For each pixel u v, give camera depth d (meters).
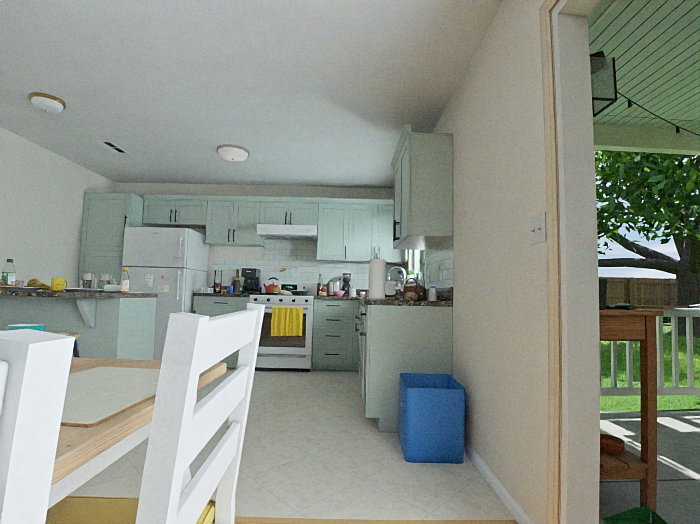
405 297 2.601
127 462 1.922
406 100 2.775
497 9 1.841
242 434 0.808
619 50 2.114
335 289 4.658
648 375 1.572
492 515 1.537
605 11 1.811
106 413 0.545
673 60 2.170
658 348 2.969
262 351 4.283
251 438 2.317
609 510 1.565
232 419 0.798
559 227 1.278
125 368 0.859
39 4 1.829
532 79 1.479
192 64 2.367
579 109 1.273
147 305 2.976
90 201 4.453
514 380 1.588
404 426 2.108
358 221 4.757
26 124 3.248
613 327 1.595
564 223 1.249
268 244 5.045
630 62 2.218
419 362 2.515
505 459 1.646
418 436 2.038
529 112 1.504
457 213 2.499
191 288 4.451
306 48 2.197
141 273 4.231
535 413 1.400
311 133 3.402
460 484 1.799
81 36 2.085
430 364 2.514
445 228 2.581
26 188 3.612
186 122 3.211
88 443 0.455
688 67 2.228
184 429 0.417
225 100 2.827
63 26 1.998
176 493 0.419
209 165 4.330
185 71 2.445
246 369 0.781
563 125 1.268
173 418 0.405
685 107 2.704
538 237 1.407
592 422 1.197
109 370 0.831
